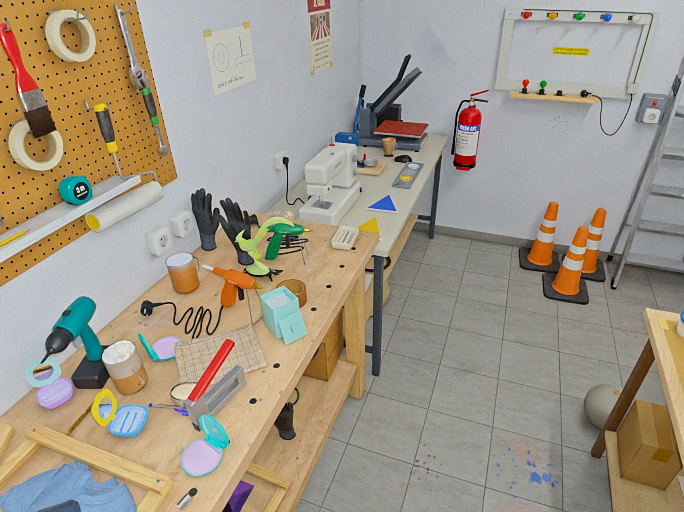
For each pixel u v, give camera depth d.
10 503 0.783
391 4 2.668
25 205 0.972
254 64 1.771
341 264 1.511
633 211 2.788
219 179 1.692
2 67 0.869
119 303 1.322
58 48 0.939
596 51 2.407
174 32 1.331
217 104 1.596
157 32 1.268
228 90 1.642
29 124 0.885
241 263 1.525
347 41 2.652
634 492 1.485
